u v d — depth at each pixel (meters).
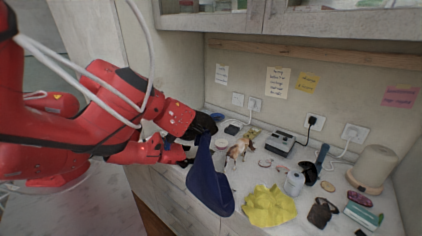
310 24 0.433
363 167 0.653
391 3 0.521
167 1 0.793
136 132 0.687
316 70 0.777
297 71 0.828
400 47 0.599
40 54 0.155
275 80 0.910
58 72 0.168
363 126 0.748
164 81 0.942
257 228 0.555
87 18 0.792
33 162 0.375
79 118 0.305
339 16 0.395
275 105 0.965
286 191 0.654
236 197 0.639
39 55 0.154
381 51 0.630
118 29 0.682
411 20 0.336
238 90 1.080
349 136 0.772
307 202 0.625
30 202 0.651
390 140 0.710
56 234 0.555
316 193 0.660
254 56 0.932
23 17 1.292
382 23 0.359
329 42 0.710
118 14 0.665
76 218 0.599
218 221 0.752
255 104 1.033
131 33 0.725
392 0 0.519
